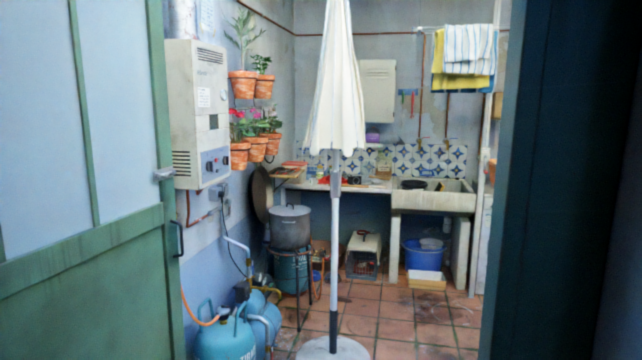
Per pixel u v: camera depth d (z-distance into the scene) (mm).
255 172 2814
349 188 3274
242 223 2661
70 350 1108
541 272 255
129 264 1310
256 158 2472
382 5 3510
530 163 238
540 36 224
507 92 254
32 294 990
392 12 3505
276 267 3201
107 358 1242
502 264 253
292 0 3586
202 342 1894
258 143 2435
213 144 1719
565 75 230
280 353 2522
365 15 3553
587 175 238
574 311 255
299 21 3673
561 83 231
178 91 1555
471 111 3539
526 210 244
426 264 3587
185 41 1510
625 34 221
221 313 1934
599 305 255
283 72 3422
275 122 2773
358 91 2069
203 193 2108
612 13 220
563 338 260
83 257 1112
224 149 1825
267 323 2204
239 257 2637
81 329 1140
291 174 3027
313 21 3649
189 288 2007
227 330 1934
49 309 1037
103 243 1178
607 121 231
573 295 253
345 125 1985
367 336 2708
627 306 225
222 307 1957
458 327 2821
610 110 229
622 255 232
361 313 2994
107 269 1220
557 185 243
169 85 1557
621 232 234
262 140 2445
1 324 921
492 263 272
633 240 222
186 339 2002
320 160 3852
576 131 235
